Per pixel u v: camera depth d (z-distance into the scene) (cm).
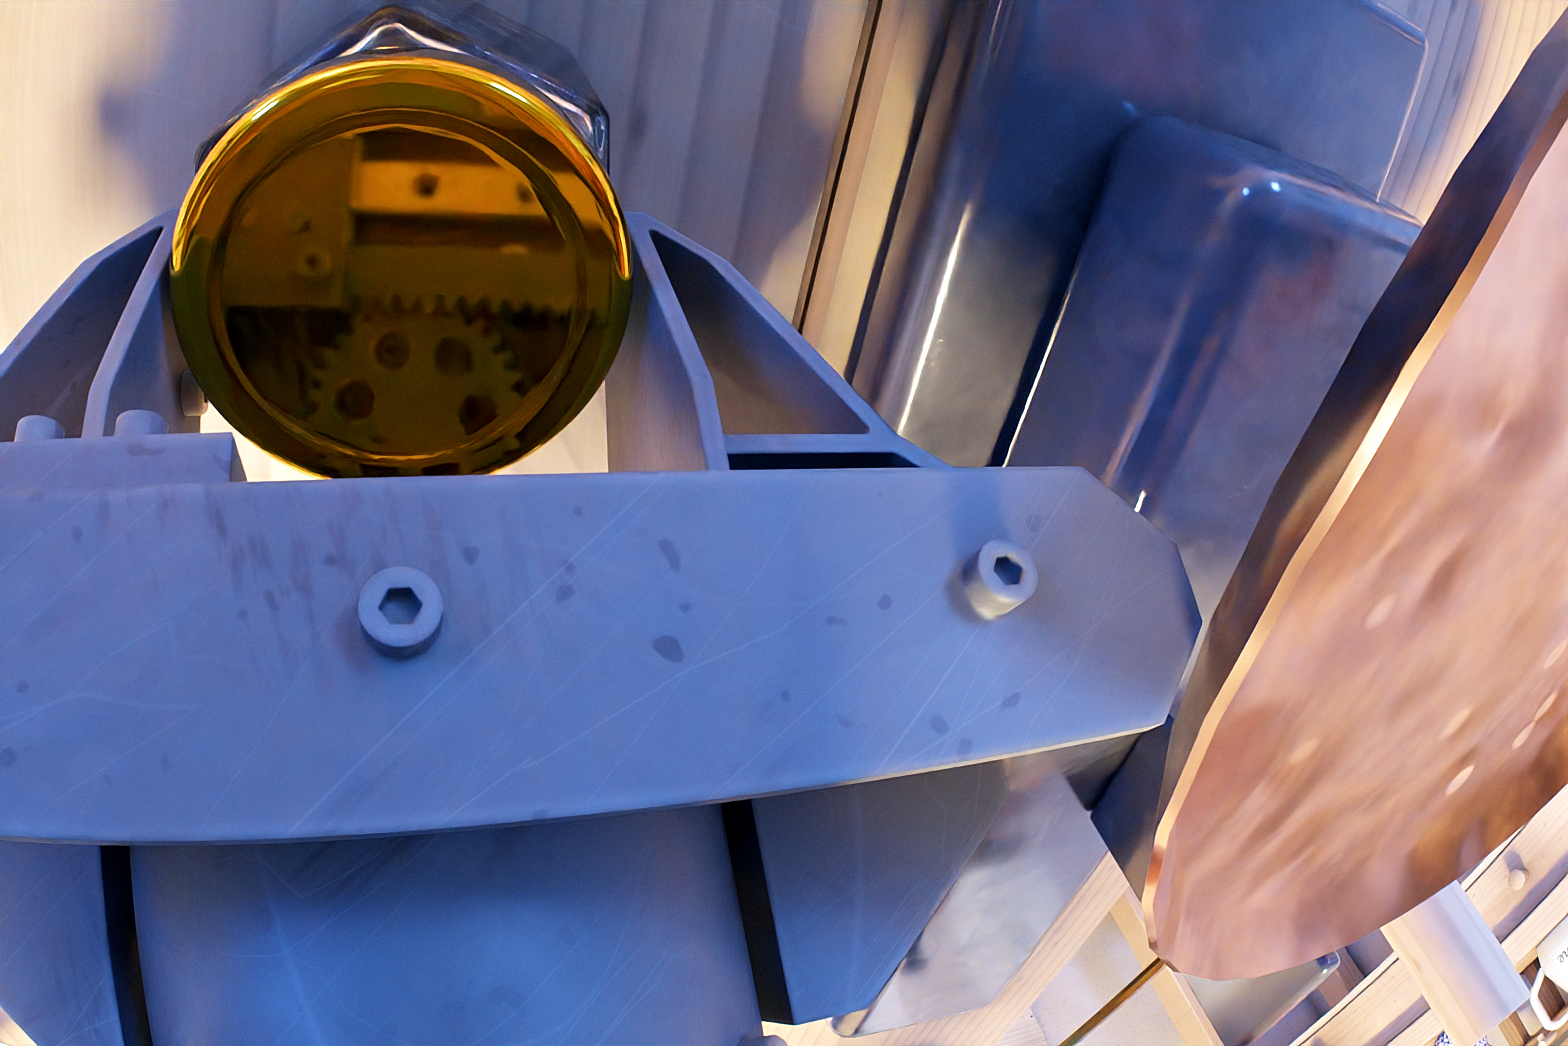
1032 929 24.7
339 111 8.2
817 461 10.6
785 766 5.4
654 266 10.7
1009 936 24.5
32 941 5.8
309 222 8.8
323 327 9.5
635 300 11.1
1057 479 7.0
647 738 5.2
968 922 23.1
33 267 13.2
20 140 11.8
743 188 16.6
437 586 5.2
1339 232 13.0
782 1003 7.9
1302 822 11.0
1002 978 26.4
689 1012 6.5
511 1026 5.6
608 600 5.5
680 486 6.0
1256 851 10.8
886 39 15.8
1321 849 11.9
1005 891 22.5
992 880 21.9
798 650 5.7
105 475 5.1
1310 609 7.7
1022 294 17.0
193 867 5.8
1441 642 9.4
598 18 14.1
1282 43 15.0
